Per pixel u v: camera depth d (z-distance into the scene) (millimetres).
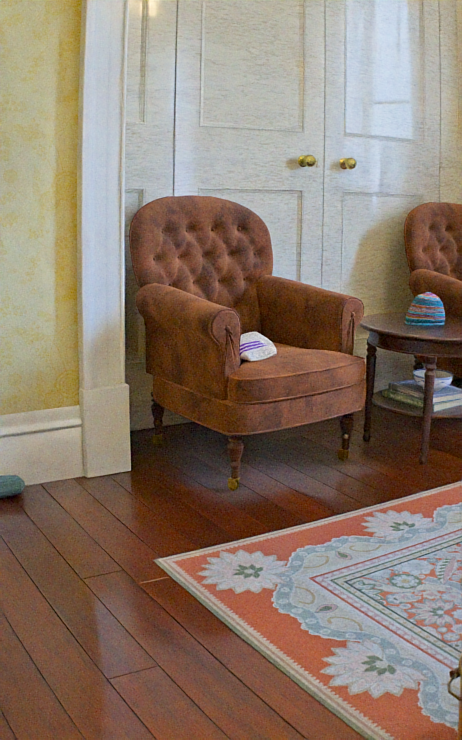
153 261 2788
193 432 3157
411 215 3518
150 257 2764
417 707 1410
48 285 2482
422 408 2863
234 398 2435
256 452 2932
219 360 2453
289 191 3296
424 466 2789
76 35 2338
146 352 2805
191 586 1913
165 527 2268
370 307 3664
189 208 2895
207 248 2934
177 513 2370
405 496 2512
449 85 3648
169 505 2429
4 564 1991
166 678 1527
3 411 2486
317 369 2556
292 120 3240
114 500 2456
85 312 2519
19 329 2461
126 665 1568
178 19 2865
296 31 3157
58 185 2427
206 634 1703
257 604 1830
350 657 1599
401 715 1388
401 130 3557
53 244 2461
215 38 2977
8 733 1308
